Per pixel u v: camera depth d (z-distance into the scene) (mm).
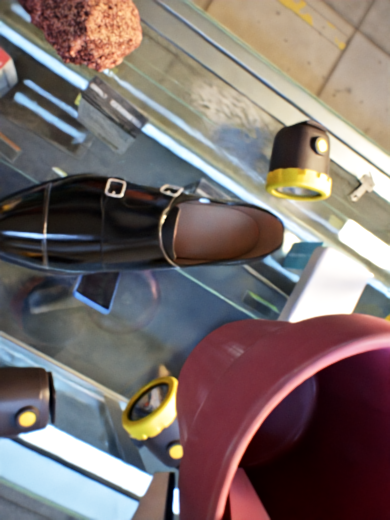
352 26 1688
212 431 186
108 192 491
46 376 497
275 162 560
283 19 1625
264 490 289
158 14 570
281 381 176
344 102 1684
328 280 587
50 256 493
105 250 486
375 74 1712
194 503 183
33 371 500
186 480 193
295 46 1637
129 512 568
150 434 498
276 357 189
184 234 541
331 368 295
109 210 484
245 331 260
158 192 495
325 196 559
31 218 483
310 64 1651
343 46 1680
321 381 307
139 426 496
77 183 504
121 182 499
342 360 280
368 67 1705
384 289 1156
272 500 282
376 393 269
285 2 1627
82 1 477
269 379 180
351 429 288
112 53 506
